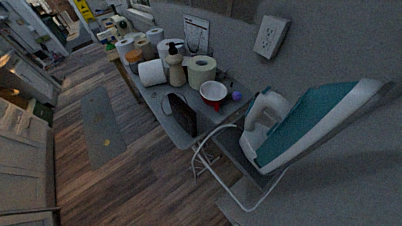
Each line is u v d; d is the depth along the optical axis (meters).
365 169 0.141
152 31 0.605
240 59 0.495
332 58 0.239
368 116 0.215
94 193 1.018
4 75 1.059
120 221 0.898
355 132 0.221
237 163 0.330
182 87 0.485
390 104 0.177
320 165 0.250
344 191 0.146
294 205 0.217
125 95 1.760
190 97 0.453
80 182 1.070
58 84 1.932
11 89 1.066
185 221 0.911
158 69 0.430
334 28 0.207
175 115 0.355
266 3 0.289
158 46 0.512
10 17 1.707
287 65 0.347
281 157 0.206
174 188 1.067
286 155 0.195
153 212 0.949
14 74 1.124
